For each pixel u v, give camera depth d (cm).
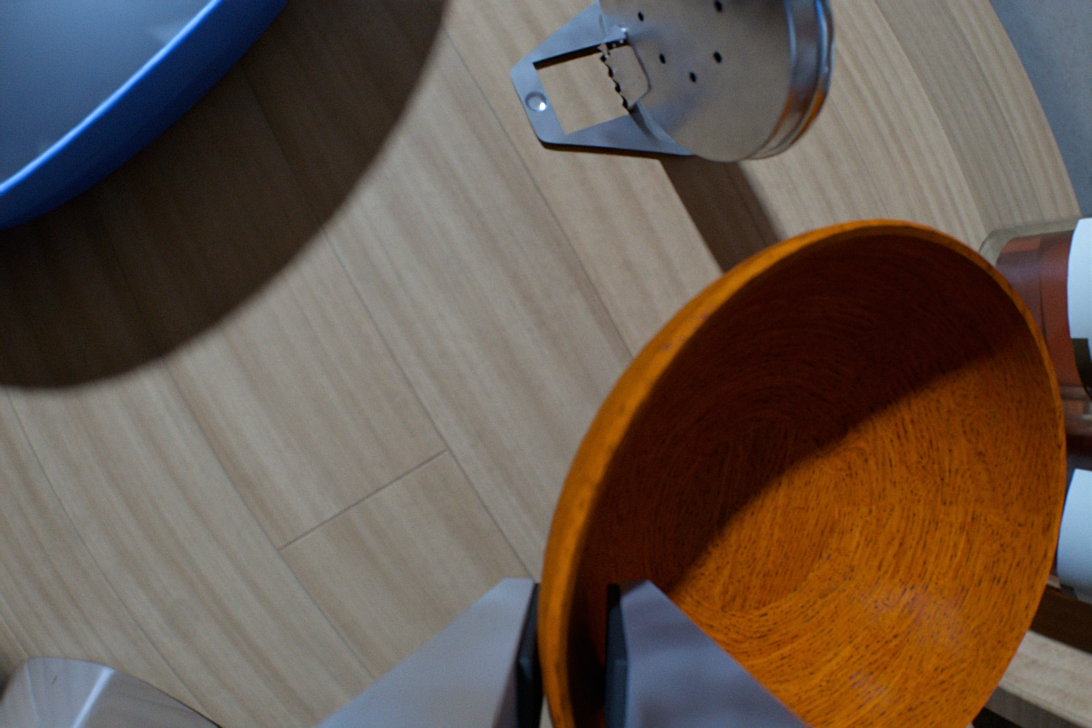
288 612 11.8
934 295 10.7
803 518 13.7
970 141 16.0
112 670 10.4
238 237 11.4
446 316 12.5
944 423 12.6
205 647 11.4
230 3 8.2
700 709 5.8
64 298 10.4
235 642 11.5
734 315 10.5
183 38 7.9
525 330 12.8
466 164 12.4
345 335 12.0
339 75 11.7
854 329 12.0
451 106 12.3
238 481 11.6
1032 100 17.1
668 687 6.4
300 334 11.8
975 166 16.1
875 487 13.7
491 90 12.5
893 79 15.1
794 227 14.3
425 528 12.5
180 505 11.2
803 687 12.6
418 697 6.1
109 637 10.8
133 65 10.3
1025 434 11.1
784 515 13.6
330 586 12.0
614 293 13.3
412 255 12.3
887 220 8.7
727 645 13.0
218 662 11.4
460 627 8.4
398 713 5.7
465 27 12.3
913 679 11.8
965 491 12.5
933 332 11.6
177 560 11.2
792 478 13.6
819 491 13.8
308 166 11.7
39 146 9.8
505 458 12.8
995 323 10.4
